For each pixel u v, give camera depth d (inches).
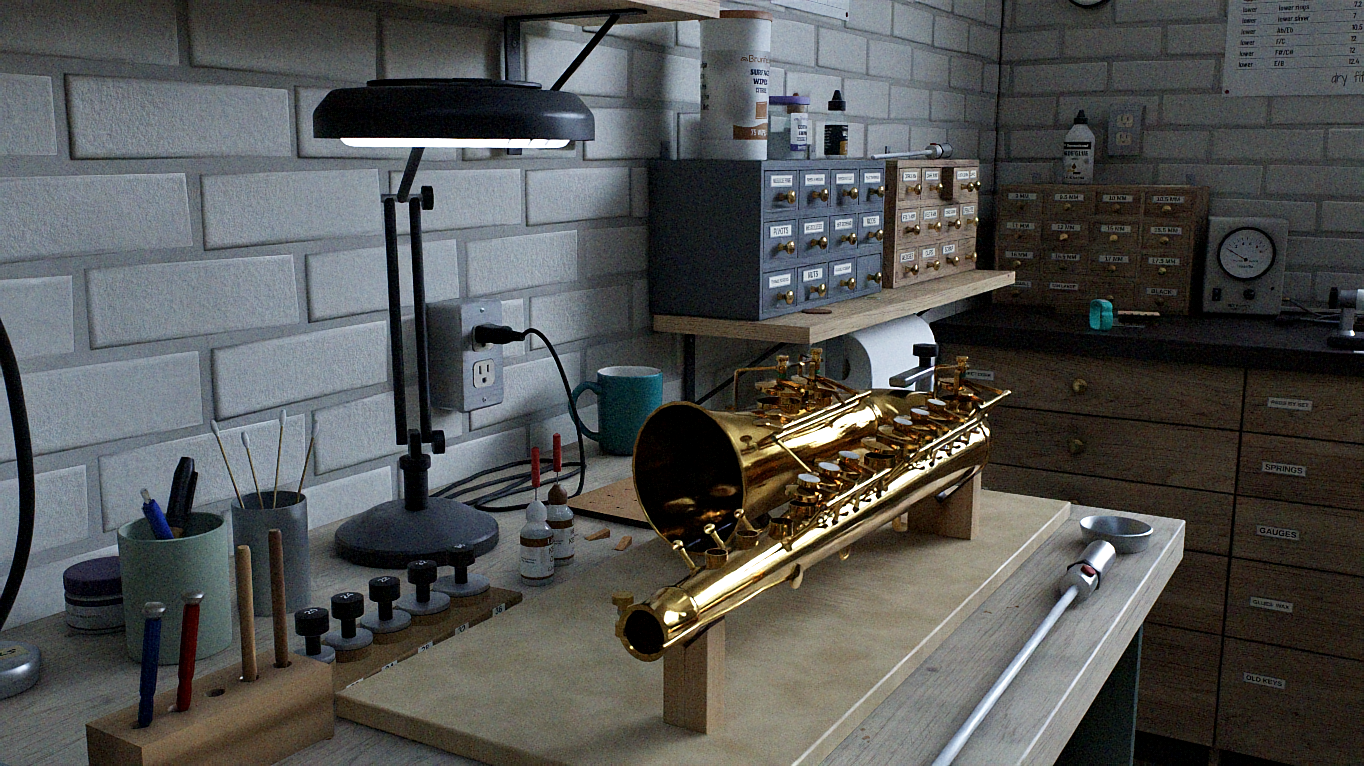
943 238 86.13
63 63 37.11
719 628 28.84
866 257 74.50
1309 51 102.29
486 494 51.38
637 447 41.41
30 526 28.17
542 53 56.62
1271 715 91.82
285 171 44.69
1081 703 34.27
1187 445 91.93
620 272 63.97
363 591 39.94
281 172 44.52
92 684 32.87
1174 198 103.03
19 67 35.97
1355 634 88.11
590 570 40.15
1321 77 102.14
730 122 63.90
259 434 44.74
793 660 33.07
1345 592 88.02
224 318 42.92
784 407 42.32
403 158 49.64
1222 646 93.61
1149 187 103.95
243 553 28.13
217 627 34.77
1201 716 94.41
